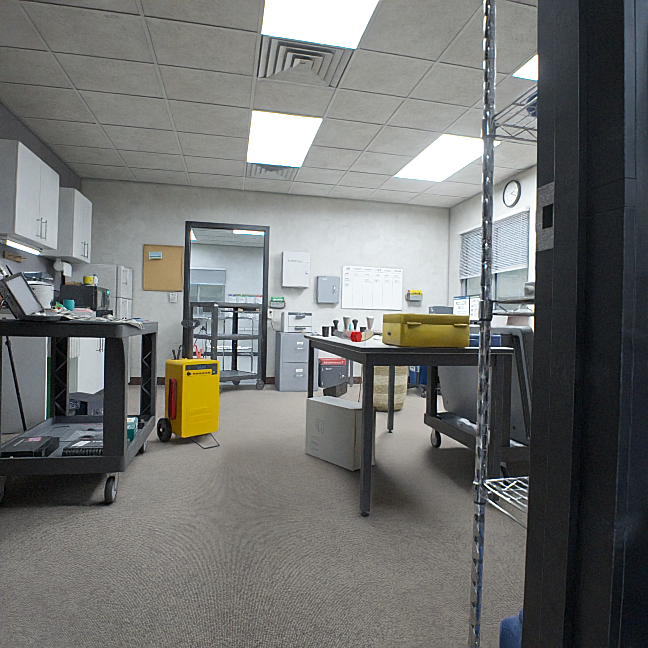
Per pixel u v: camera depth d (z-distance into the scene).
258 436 3.242
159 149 4.440
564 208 0.486
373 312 6.203
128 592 1.345
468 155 4.391
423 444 3.129
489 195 0.944
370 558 1.590
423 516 1.951
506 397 2.271
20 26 2.523
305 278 5.840
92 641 1.128
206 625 1.210
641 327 0.428
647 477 0.432
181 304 5.648
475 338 2.090
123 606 1.277
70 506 1.946
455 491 2.253
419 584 1.433
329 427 2.685
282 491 2.205
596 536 0.445
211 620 1.232
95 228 5.418
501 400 2.077
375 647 1.143
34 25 2.514
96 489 2.152
